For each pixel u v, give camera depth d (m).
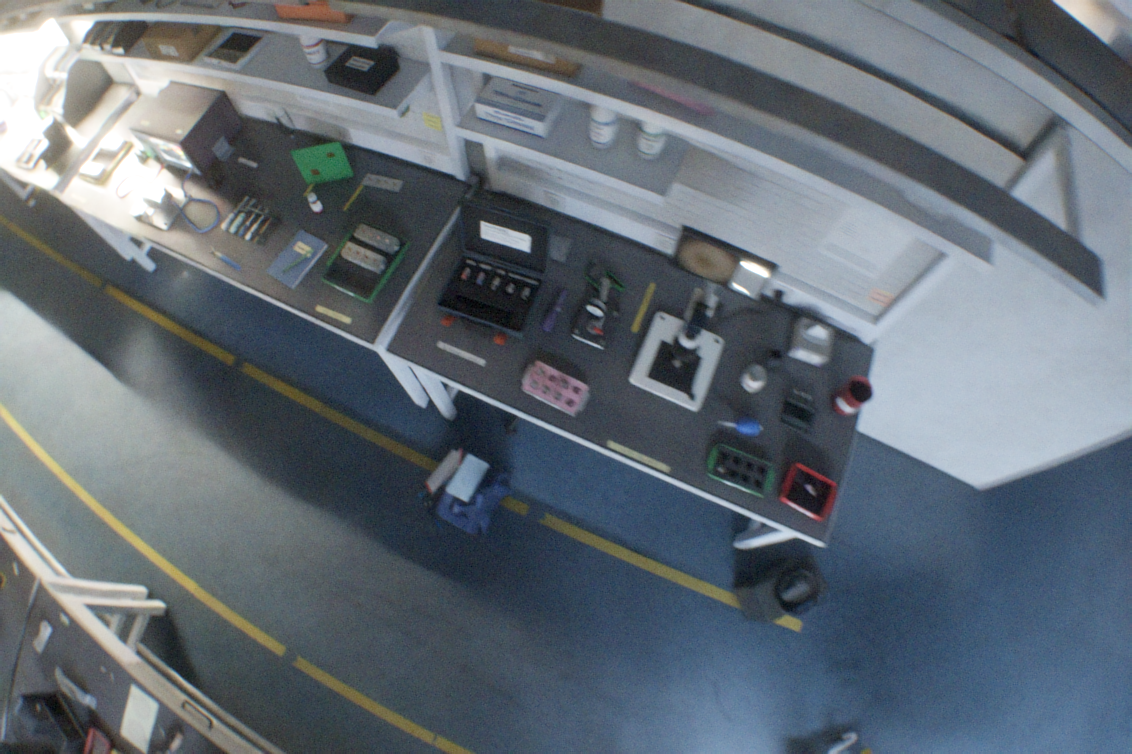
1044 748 2.038
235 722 2.035
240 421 2.651
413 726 2.208
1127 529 2.415
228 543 2.452
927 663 2.261
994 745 2.086
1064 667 2.185
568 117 1.506
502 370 1.828
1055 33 0.900
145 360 2.761
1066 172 0.821
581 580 2.426
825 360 1.782
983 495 2.522
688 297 1.915
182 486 2.537
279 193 2.075
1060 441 1.827
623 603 2.393
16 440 2.594
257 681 2.246
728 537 2.483
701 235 1.295
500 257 1.906
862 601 2.373
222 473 2.563
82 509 2.477
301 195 2.068
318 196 2.064
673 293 1.920
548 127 1.466
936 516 2.494
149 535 2.450
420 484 2.560
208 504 2.511
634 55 0.818
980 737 2.110
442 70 1.566
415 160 2.065
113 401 2.682
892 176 0.762
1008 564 2.398
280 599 2.376
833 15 0.991
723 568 2.438
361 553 2.454
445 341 1.861
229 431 2.633
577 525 2.504
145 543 2.435
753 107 0.784
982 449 2.199
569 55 0.840
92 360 2.764
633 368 1.831
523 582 2.423
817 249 1.624
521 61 1.208
